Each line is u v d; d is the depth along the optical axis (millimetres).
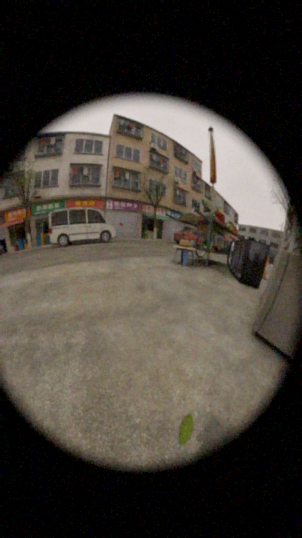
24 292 603
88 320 472
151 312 565
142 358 329
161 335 426
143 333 434
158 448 104
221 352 320
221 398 178
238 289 876
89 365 282
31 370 197
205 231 1647
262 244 756
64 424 117
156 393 225
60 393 179
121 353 342
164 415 171
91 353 324
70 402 169
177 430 135
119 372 278
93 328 432
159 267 1382
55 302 561
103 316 511
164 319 517
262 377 175
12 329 294
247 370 222
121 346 369
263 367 203
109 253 2253
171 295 738
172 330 450
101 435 120
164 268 1354
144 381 257
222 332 412
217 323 472
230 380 216
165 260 1822
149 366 303
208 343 370
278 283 238
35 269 1177
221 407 156
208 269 1517
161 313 560
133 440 120
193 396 205
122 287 815
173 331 445
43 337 326
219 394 190
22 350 238
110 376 262
